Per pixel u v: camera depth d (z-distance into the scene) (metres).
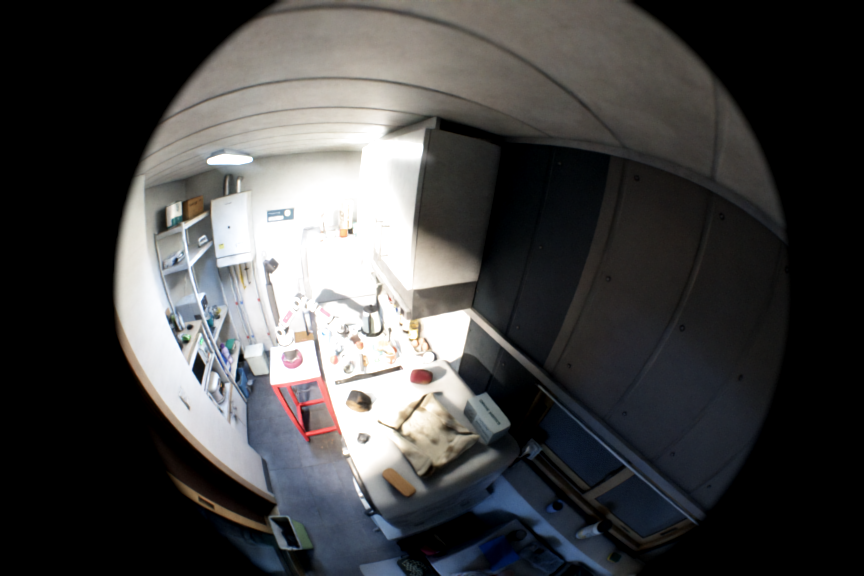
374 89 0.349
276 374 1.224
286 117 0.436
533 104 0.353
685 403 0.324
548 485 0.737
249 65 0.098
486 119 0.554
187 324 0.920
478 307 1.040
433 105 0.476
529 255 0.769
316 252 1.510
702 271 0.301
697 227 0.296
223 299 1.660
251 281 1.827
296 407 1.822
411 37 0.155
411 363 1.517
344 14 0.080
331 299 1.738
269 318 2.106
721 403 0.218
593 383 0.594
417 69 0.260
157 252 0.590
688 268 0.336
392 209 0.886
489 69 0.239
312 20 0.071
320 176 1.826
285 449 1.366
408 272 0.814
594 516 0.517
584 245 0.586
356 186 2.078
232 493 0.494
